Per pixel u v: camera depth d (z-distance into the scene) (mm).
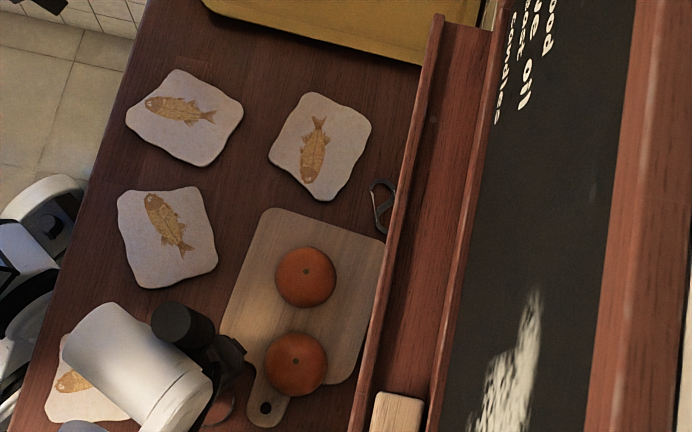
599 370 288
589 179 389
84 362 670
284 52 1087
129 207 1003
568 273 390
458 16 1110
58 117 1988
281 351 928
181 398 655
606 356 284
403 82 1085
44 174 1945
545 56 567
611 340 282
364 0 1112
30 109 1989
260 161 1041
